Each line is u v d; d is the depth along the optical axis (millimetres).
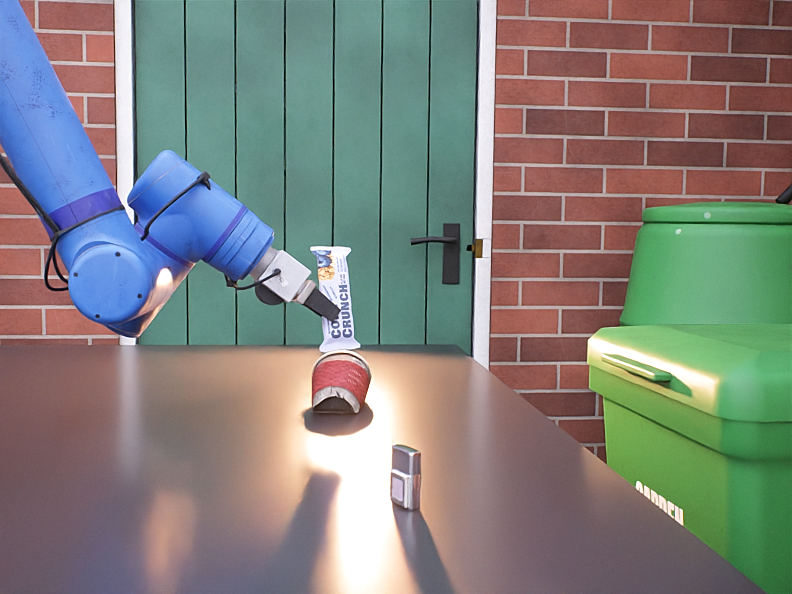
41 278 2250
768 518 1092
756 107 2422
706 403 1102
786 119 2435
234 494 907
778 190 2451
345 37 2309
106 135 2236
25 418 1242
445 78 2348
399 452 873
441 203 2376
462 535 795
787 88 2427
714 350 1190
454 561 734
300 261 2348
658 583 694
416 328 2399
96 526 808
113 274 1095
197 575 699
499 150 2353
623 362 1284
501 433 1186
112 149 2241
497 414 1305
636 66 2374
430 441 1138
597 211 2398
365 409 1329
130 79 2241
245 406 1340
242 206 1288
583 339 2426
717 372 1099
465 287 2404
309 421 1244
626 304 2121
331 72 2313
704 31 2387
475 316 2397
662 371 1201
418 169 2361
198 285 2323
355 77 2321
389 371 1673
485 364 2411
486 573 709
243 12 2274
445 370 1692
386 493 917
